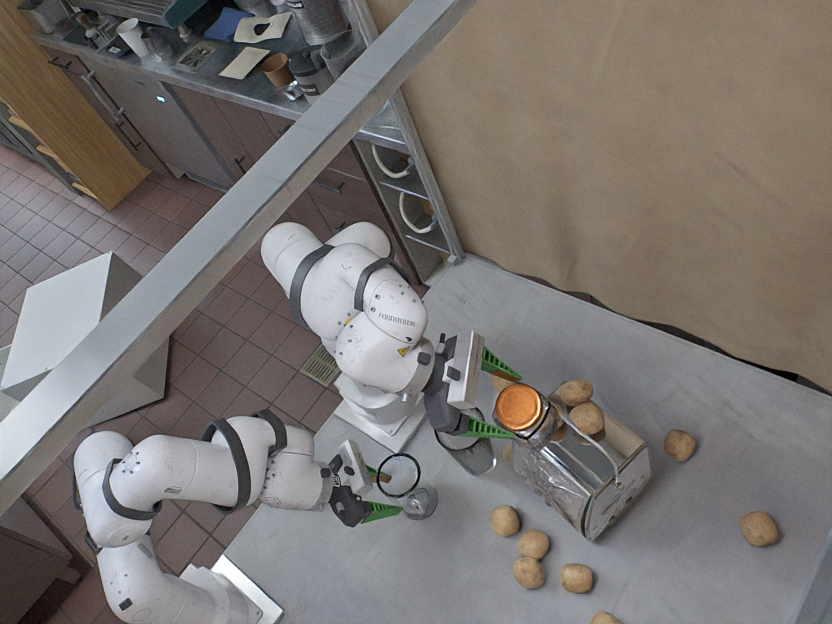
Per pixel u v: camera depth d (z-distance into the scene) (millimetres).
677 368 1250
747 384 1194
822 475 1075
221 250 399
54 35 2946
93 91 2967
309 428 2457
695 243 1075
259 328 2821
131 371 380
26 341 2627
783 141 822
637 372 1269
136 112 3030
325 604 1196
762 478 1098
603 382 1278
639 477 1073
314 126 442
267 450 996
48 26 2942
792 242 937
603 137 1000
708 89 839
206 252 401
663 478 1145
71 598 2350
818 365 1119
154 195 3623
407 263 2457
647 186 1030
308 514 1307
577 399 1044
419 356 797
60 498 2620
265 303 2895
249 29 2389
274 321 2818
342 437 1384
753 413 1162
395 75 457
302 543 1276
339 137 438
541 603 1090
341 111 442
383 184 2156
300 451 1043
